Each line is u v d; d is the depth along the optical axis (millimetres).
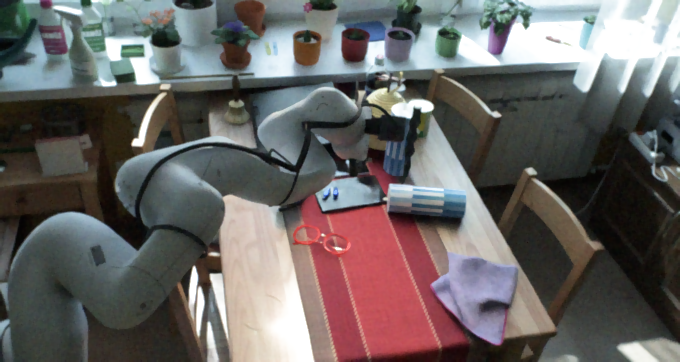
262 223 1612
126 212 2576
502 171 2788
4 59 1858
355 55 2138
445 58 2238
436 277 1512
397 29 2212
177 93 2244
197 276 1717
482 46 2337
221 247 1536
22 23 2003
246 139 1893
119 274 679
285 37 2266
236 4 2212
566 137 2749
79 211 2283
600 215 2715
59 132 2011
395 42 2139
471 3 2501
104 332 2195
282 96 2002
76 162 1884
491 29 2241
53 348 720
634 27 2588
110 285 675
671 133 2407
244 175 843
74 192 1940
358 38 2152
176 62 2004
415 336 1370
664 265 2365
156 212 713
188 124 2240
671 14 2605
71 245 714
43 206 1945
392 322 1395
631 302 2503
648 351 2319
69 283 707
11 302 709
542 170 2848
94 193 1955
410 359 1339
